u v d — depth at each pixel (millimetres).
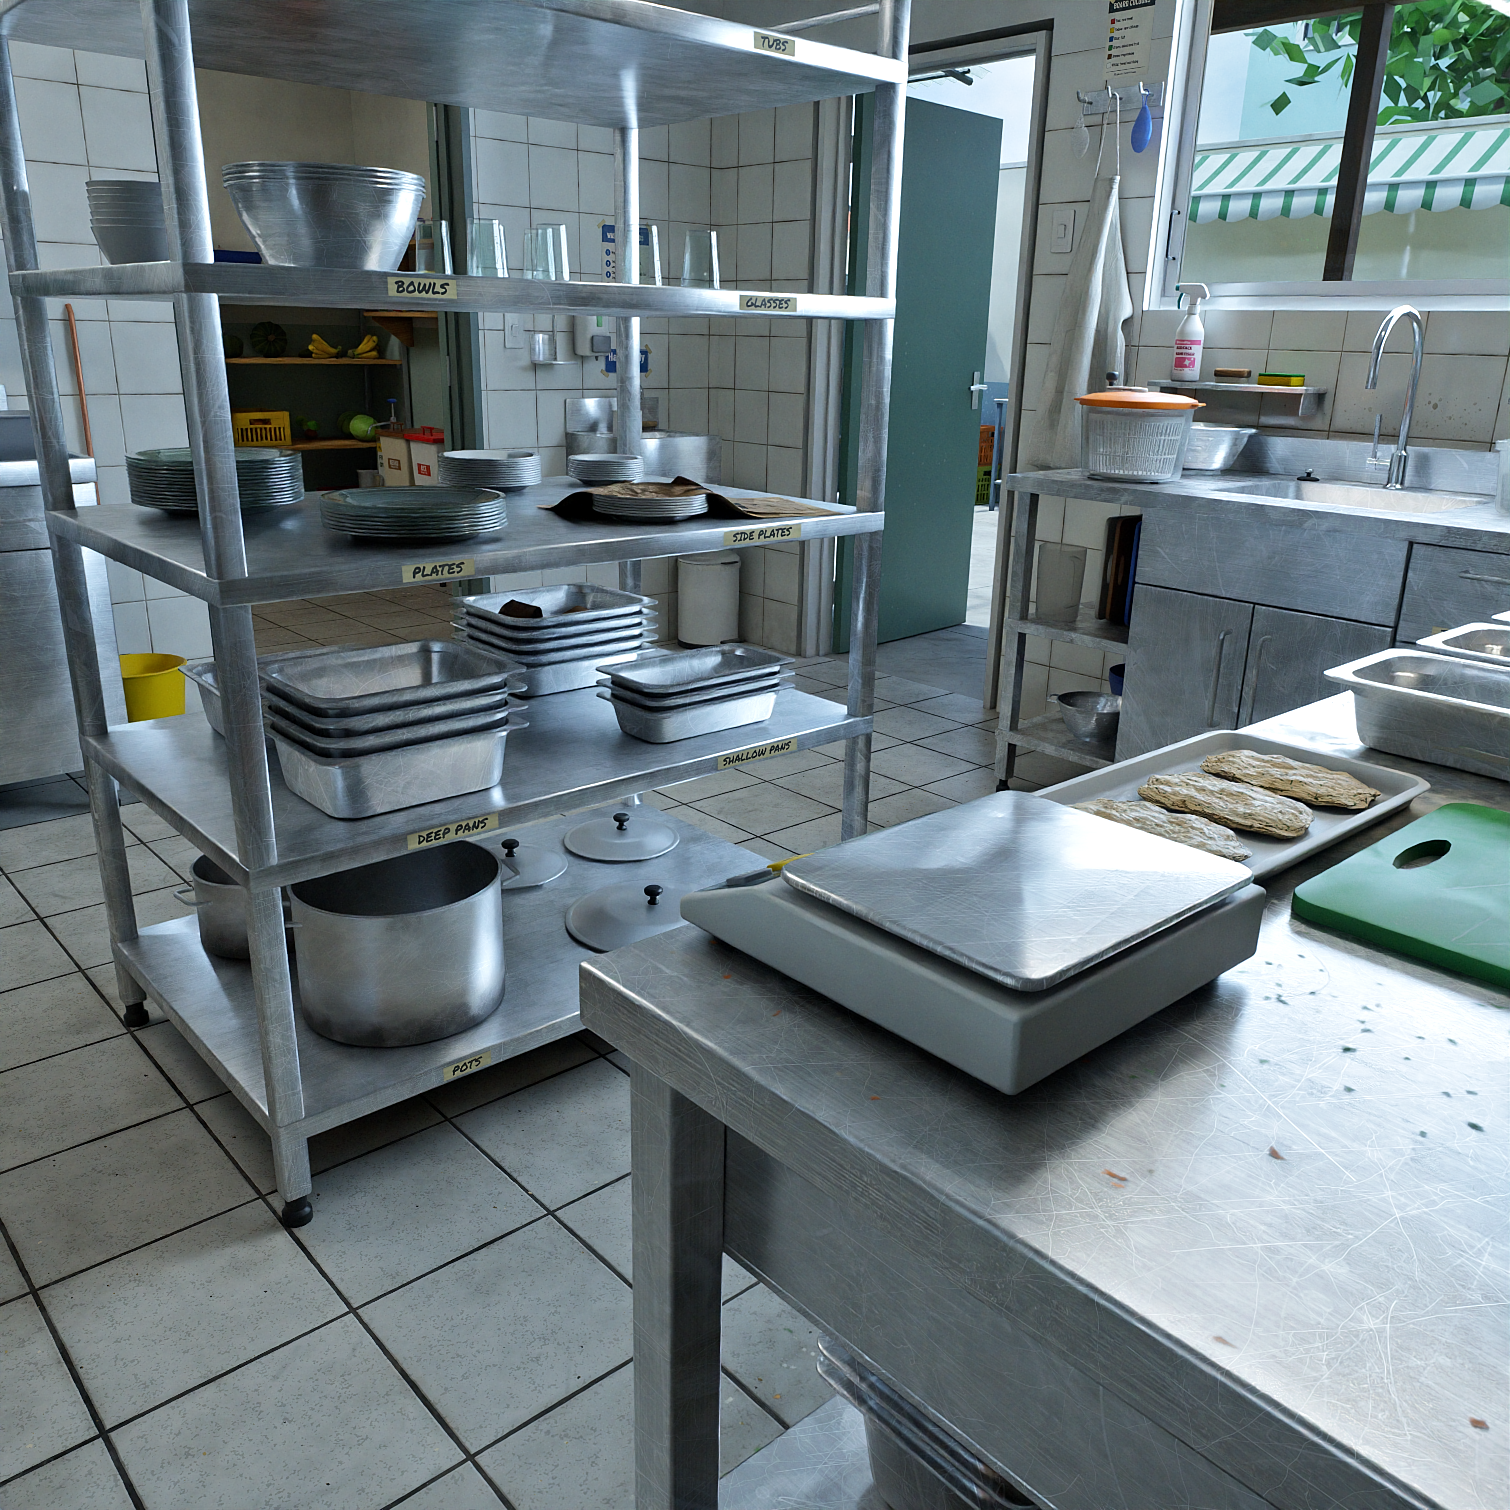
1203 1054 623
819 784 3626
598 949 2259
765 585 5133
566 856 2654
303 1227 1800
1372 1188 527
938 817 748
